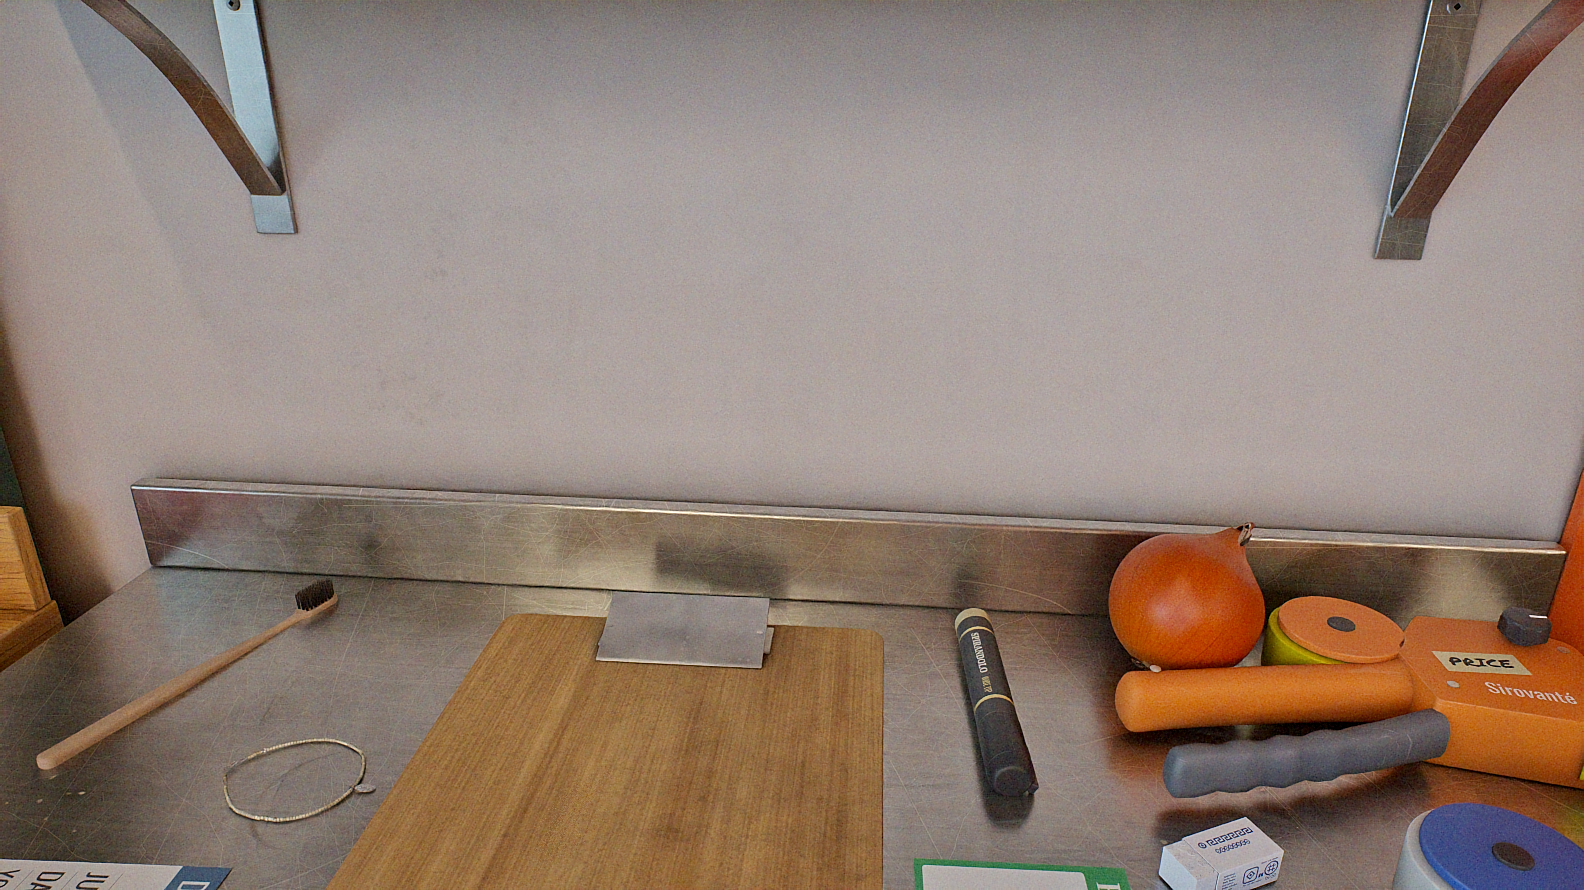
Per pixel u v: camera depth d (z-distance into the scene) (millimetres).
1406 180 540
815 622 623
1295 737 475
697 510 631
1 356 662
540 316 617
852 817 463
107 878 431
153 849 447
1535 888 381
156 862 440
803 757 502
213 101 541
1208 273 570
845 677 565
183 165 603
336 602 642
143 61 583
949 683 565
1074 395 604
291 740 517
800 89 555
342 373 644
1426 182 523
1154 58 532
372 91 577
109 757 504
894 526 620
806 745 510
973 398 610
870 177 568
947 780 491
